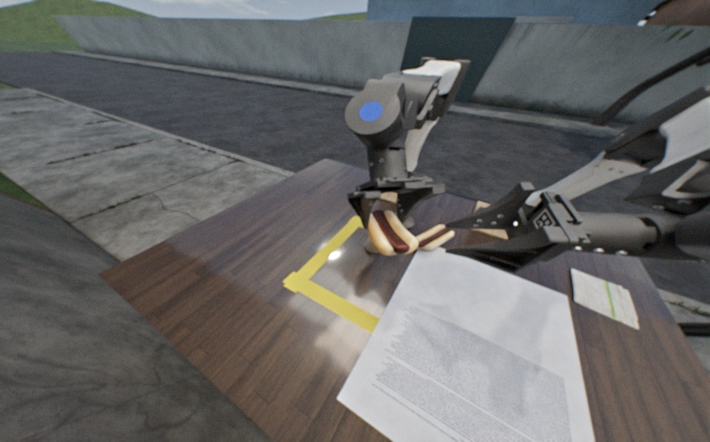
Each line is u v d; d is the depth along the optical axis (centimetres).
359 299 42.3
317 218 61.4
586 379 33.5
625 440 28.3
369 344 35.9
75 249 101.5
